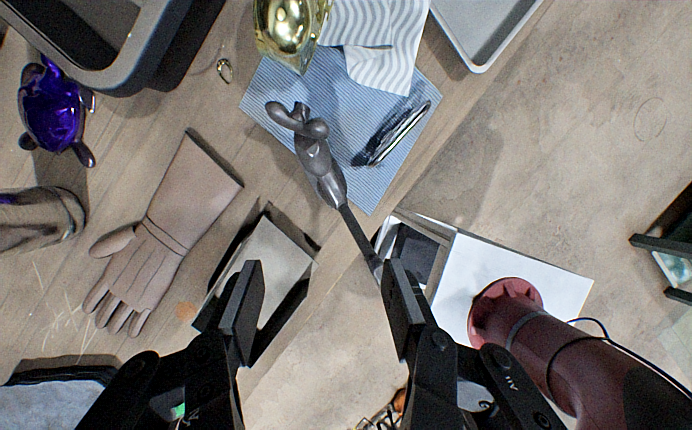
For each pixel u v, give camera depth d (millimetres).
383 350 1335
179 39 262
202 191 327
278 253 342
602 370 334
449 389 65
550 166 1201
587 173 1222
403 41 316
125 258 333
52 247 340
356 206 359
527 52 1092
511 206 1227
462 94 339
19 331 359
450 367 70
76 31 255
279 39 194
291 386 1338
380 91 327
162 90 298
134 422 61
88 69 210
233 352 83
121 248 332
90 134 316
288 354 1299
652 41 1121
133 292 344
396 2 297
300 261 345
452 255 543
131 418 60
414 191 1177
